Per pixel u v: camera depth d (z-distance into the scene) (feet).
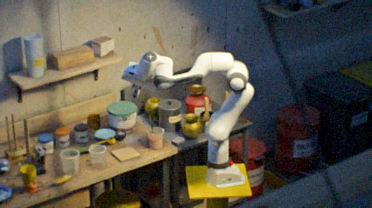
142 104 18.217
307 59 20.989
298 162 20.299
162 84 15.063
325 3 19.491
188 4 18.184
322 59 21.318
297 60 20.789
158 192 18.745
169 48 18.304
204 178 16.365
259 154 19.097
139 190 18.821
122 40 17.501
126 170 15.782
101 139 16.625
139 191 18.784
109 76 17.629
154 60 15.031
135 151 16.104
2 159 15.457
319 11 20.644
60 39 16.636
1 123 16.486
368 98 20.303
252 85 20.174
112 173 15.600
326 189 6.909
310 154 20.312
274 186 20.615
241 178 16.240
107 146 16.379
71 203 15.396
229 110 15.459
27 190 14.894
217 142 15.494
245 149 18.126
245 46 19.595
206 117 17.319
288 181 20.202
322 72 21.490
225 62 15.076
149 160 16.032
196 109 18.032
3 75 16.140
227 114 15.484
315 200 6.767
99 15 16.952
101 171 15.563
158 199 18.497
